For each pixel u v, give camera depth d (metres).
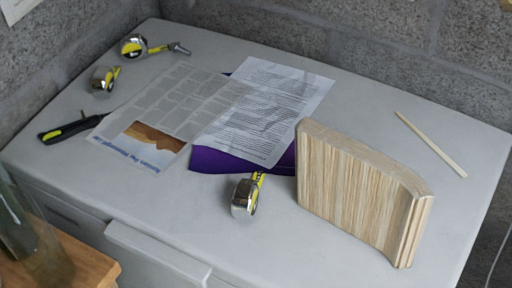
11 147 0.980
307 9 1.085
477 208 0.906
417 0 0.939
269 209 0.896
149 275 1.070
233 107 1.020
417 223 0.733
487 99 1.057
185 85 1.056
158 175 0.932
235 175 0.933
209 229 0.875
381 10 1.001
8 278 0.813
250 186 0.841
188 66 1.091
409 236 0.760
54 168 0.946
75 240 0.851
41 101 1.069
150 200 0.905
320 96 1.040
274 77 1.068
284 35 1.183
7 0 0.816
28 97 1.024
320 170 0.788
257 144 0.969
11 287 0.804
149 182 0.925
